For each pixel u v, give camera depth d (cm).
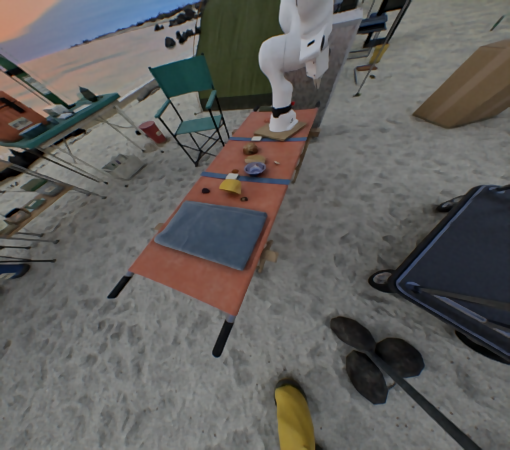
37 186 122.4
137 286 103.0
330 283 83.4
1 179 290.0
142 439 64.8
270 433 59.5
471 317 44.5
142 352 81.9
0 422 76.7
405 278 56.7
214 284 47.0
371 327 70.8
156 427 66.0
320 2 31.3
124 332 88.9
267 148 80.5
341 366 65.7
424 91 165.5
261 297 85.8
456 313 49.2
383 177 114.7
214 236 54.3
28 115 104.7
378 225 95.8
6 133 99.5
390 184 110.3
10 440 72.3
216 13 154.8
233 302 42.9
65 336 93.8
